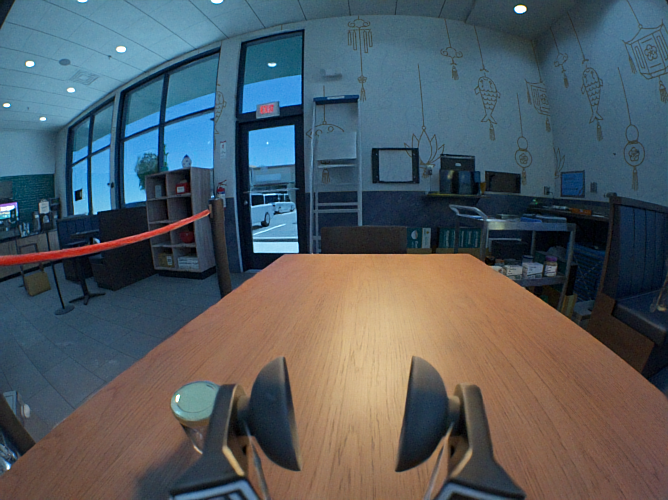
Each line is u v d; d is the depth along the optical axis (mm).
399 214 2851
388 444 179
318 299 535
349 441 185
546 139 2404
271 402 54
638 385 125
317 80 2639
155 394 214
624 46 712
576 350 247
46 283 1961
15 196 2346
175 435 165
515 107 2389
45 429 314
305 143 2819
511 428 165
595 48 1104
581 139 1839
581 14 1015
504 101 2398
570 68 1631
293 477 144
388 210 2857
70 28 935
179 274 2965
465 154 2622
